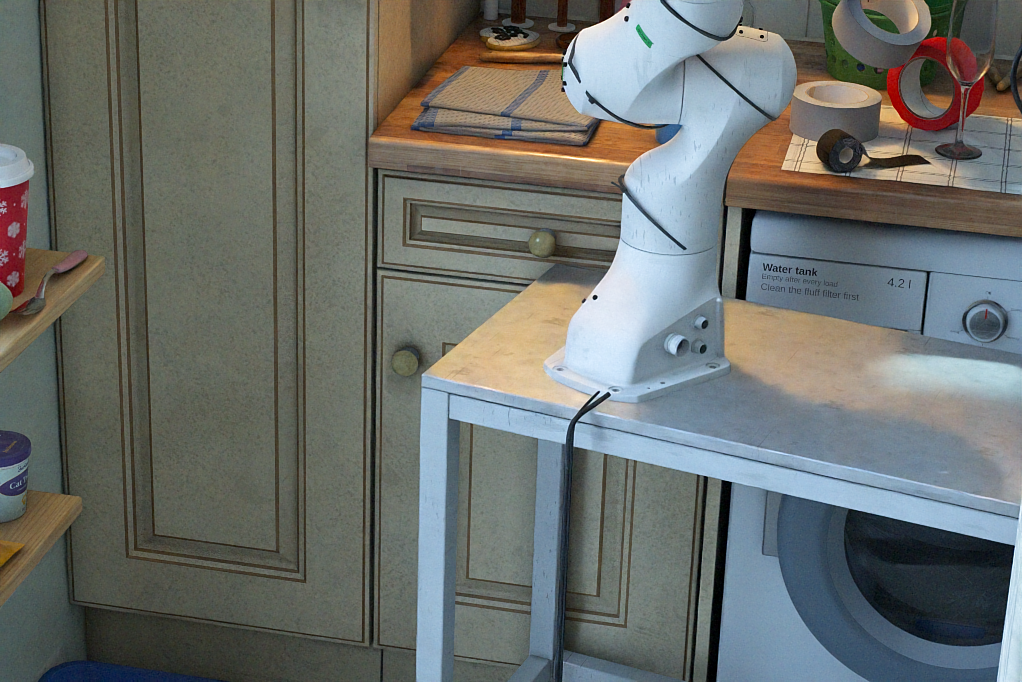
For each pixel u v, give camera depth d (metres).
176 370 3.143
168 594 3.285
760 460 2.489
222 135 2.994
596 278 2.909
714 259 2.645
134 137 3.030
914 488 2.425
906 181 2.821
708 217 2.605
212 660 3.386
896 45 2.886
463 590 3.189
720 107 2.538
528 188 2.931
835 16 2.932
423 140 2.908
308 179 2.990
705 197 2.589
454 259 2.989
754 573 3.065
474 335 2.734
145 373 3.160
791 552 2.985
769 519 3.005
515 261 2.972
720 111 2.540
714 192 2.596
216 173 3.016
